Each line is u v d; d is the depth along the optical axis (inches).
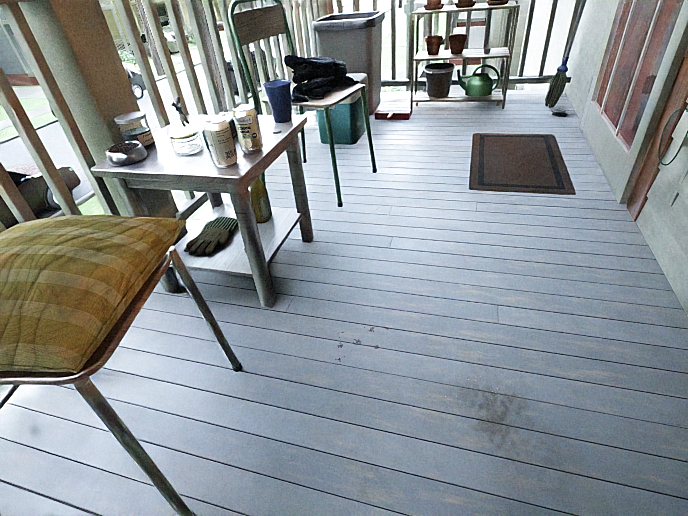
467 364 42.61
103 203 52.21
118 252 26.70
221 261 52.56
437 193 73.72
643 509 30.49
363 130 102.09
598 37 90.75
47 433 40.35
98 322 23.03
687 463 32.84
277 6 71.17
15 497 35.43
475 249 58.89
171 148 48.00
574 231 60.34
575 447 34.66
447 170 81.16
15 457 38.53
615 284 50.45
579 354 42.39
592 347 42.96
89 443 39.04
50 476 36.70
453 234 62.53
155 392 43.24
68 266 24.62
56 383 23.12
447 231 63.35
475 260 56.79
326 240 64.31
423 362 43.32
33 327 21.50
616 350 42.38
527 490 32.26
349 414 39.10
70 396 43.81
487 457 34.64
